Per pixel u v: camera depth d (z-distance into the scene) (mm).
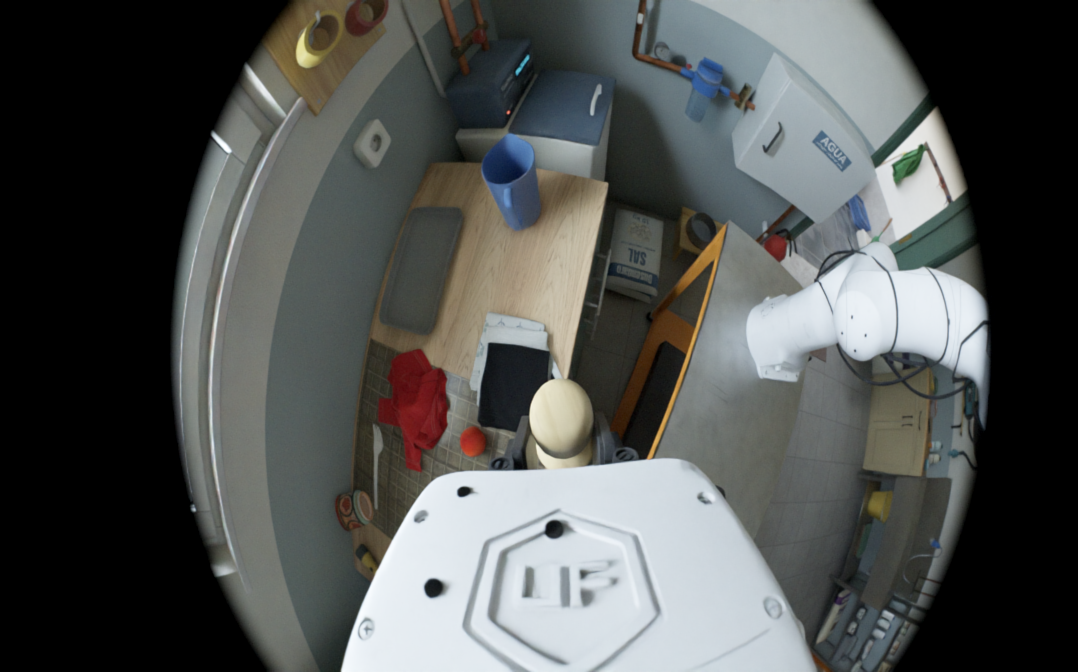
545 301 571
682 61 622
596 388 1422
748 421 517
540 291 574
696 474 71
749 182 1015
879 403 1236
